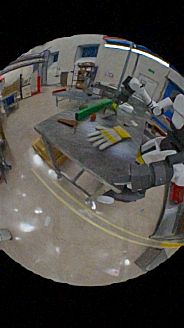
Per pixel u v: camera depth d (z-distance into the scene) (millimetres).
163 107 379
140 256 467
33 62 1824
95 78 3249
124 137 461
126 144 448
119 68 2147
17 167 1019
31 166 1086
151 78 1658
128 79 326
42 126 427
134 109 888
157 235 591
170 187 1094
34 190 921
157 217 900
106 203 1001
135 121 658
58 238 654
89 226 812
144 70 1522
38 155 1205
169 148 392
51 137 389
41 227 683
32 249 422
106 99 869
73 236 708
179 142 313
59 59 2537
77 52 1917
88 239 709
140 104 974
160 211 963
